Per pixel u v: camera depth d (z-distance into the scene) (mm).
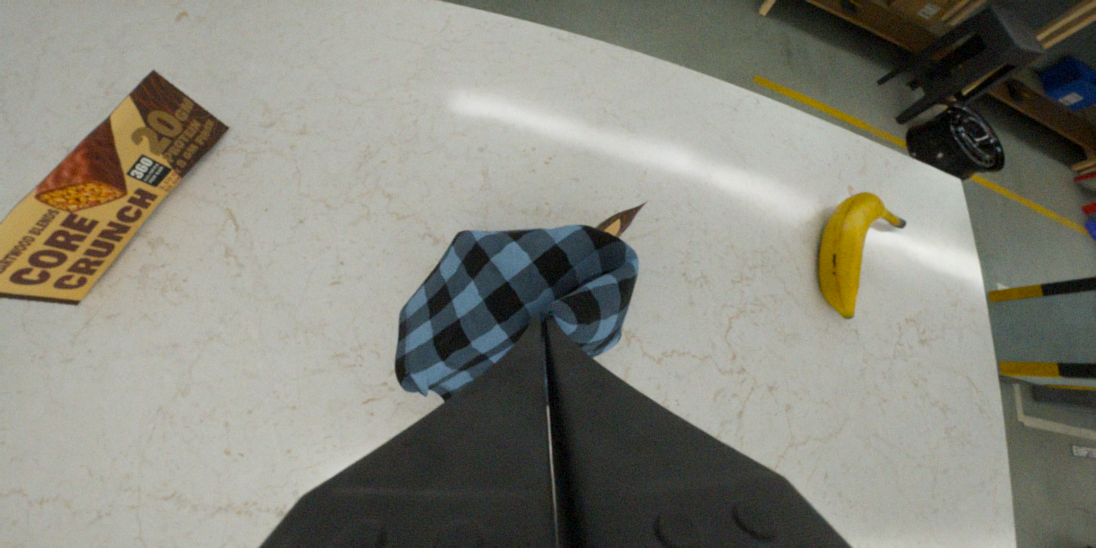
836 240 262
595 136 278
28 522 147
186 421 176
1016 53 1049
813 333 265
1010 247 1397
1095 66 1620
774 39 1455
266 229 214
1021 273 1364
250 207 216
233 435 180
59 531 149
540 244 178
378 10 279
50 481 154
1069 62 1586
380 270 221
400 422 199
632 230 260
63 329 175
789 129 323
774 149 311
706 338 247
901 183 336
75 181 154
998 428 275
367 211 230
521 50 291
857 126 1393
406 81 263
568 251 177
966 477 255
